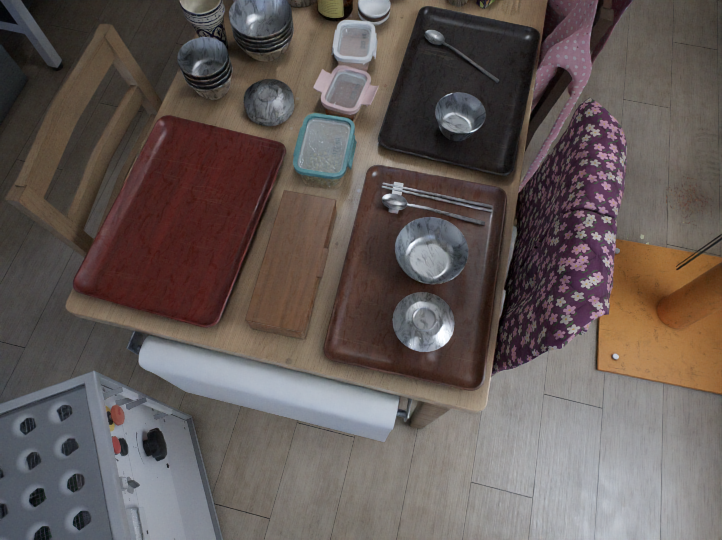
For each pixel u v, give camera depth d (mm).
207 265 1044
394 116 1183
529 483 1583
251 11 1220
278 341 994
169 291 1023
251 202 1099
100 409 1005
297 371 1028
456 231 1021
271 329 972
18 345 1727
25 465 968
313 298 996
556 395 1683
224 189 1110
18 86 2099
